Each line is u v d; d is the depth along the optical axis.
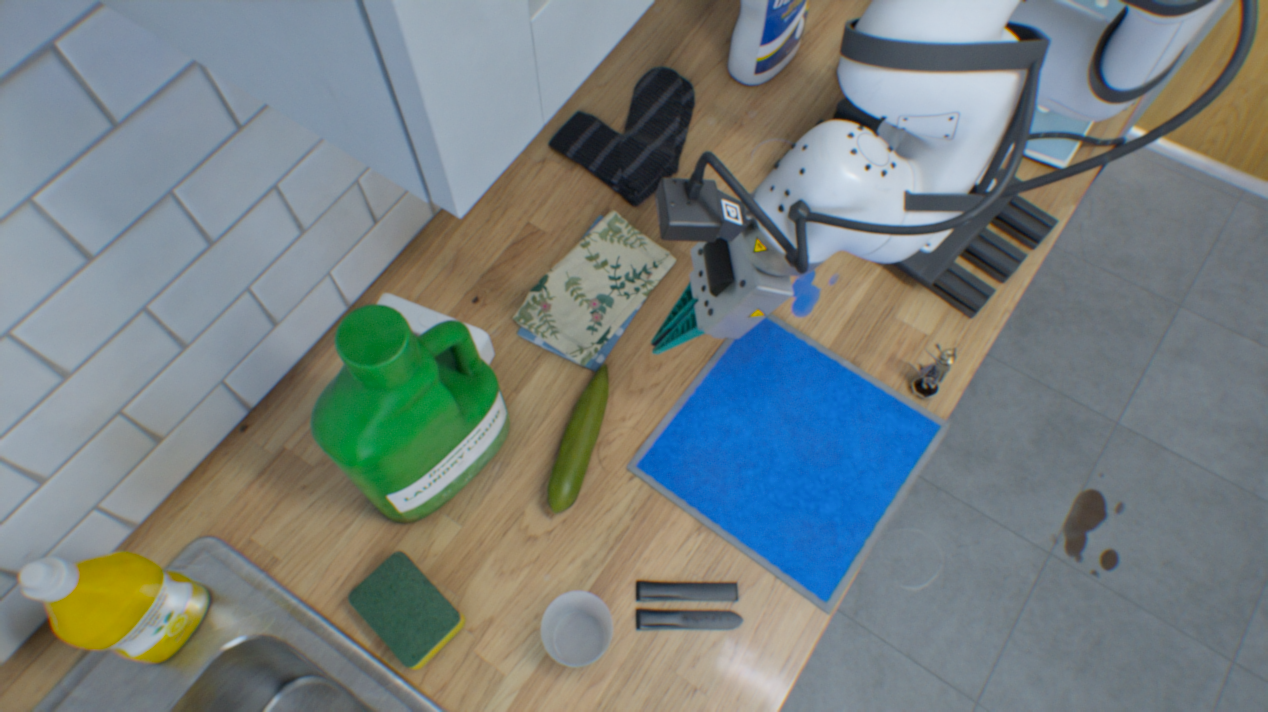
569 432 0.944
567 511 0.942
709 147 1.138
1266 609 1.797
